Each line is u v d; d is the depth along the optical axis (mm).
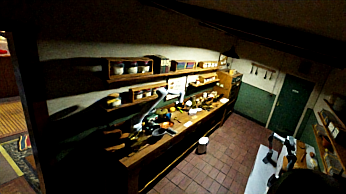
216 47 2632
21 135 1682
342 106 1502
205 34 2203
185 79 2103
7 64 2041
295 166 1587
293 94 3109
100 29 1043
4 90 2087
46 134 959
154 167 1643
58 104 970
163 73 1527
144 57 1366
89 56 1036
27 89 831
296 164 1605
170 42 1650
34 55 810
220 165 2094
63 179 1136
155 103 1351
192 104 2271
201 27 2063
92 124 1196
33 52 804
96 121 1216
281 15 587
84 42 988
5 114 1866
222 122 2974
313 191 194
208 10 992
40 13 788
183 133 1719
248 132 3099
